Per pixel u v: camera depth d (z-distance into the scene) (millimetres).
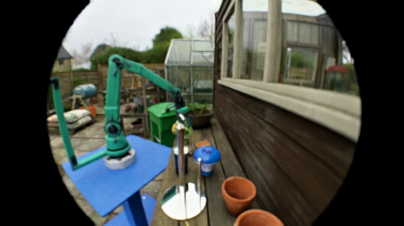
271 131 510
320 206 251
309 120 322
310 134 314
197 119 1107
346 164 206
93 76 6143
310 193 294
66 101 4555
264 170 543
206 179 605
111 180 608
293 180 362
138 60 7514
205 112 1287
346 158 210
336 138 242
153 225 388
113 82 626
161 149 910
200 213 441
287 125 406
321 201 254
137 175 658
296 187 359
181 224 399
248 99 727
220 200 495
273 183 470
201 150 613
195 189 541
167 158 813
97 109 4796
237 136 907
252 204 472
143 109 2634
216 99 1859
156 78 715
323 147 272
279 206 429
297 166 356
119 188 566
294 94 365
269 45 489
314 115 265
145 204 1243
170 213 431
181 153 430
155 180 1600
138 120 3003
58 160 1718
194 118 1105
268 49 496
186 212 438
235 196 483
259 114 592
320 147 280
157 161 781
